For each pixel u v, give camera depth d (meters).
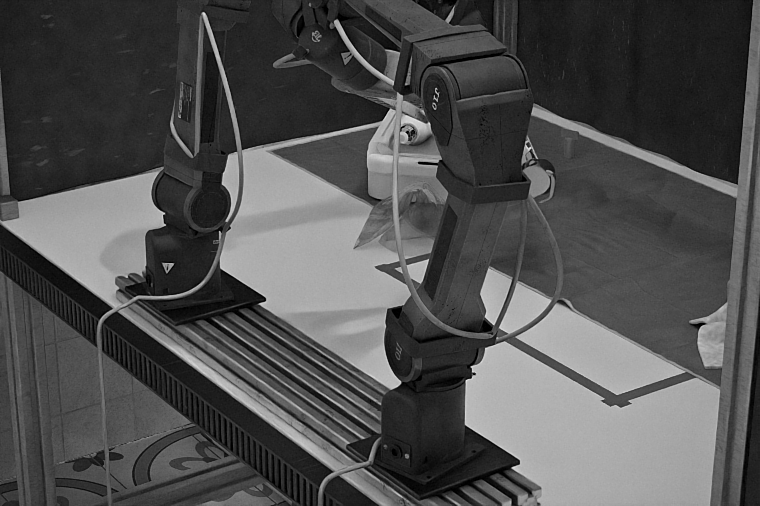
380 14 1.696
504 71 1.593
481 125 1.578
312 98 2.816
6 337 2.605
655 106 2.745
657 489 1.818
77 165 2.614
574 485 1.826
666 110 2.730
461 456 1.799
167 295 2.143
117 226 2.479
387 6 1.693
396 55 1.886
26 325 2.588
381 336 2.153
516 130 1.597
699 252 2.397
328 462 1.869
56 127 2.570
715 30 2.593
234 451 1.974
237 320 2.122
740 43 2.567
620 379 2.048
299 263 2.360
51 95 2.548
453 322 1.720
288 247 2.410
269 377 1.995
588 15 2.831
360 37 1.856
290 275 2.323
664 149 2.754
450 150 1.589
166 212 2.149
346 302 2.245
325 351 2.045
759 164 1.252
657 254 2.390
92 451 3.389
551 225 2.483
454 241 1.642
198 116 2.054
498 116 1.584
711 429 1.937
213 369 2.069
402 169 2.539
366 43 1.862
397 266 2.351
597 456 1.882
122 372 3.370
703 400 2.000
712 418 1.961
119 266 2.348
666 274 2.308
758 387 1.308
